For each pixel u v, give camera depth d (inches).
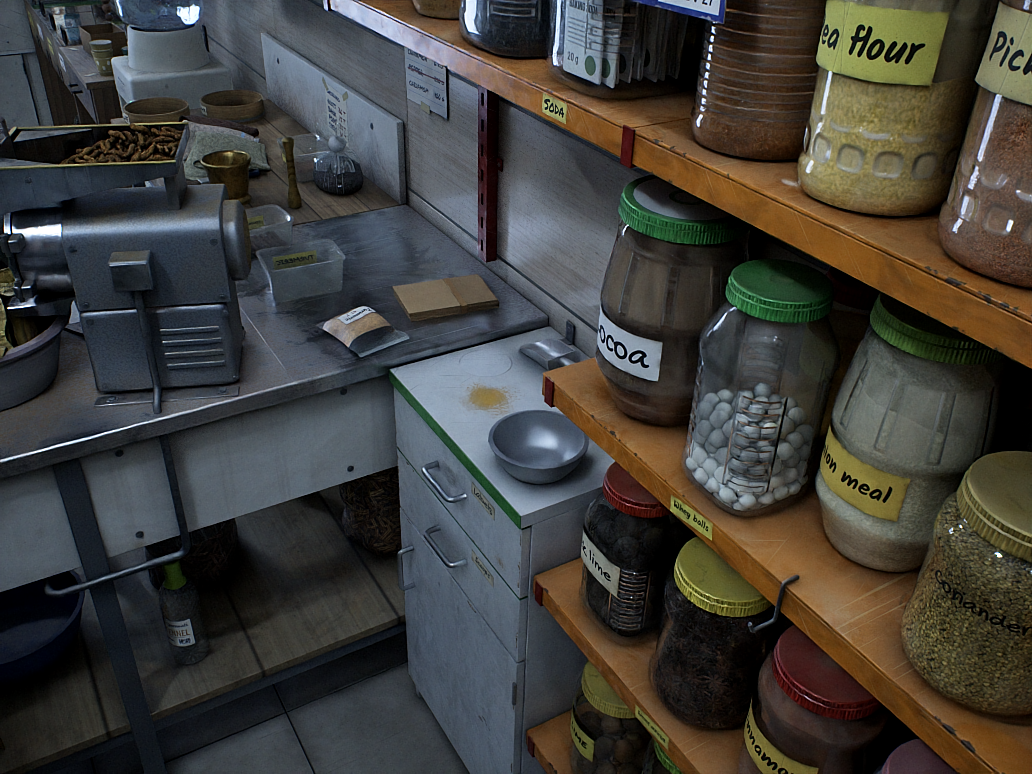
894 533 35.58
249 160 88.56
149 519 64.97
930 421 33.68
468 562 64.20
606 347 44.55
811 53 32.67
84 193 54.58
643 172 58.47
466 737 74.59
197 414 61.55
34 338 59.30
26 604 82.12
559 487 56.63
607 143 39.37
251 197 91.74
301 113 109.55
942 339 31.76
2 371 58.40
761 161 34.80
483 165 73.93
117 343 60.25
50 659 75.25
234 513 68.36
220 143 97.09
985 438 33.80
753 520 39.97
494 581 60.99
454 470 62.03
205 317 60.38
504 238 76.27
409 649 82.21
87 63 137.43
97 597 65.53
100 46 129.40
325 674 88.06
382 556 88.81
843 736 39.95
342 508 94.46
